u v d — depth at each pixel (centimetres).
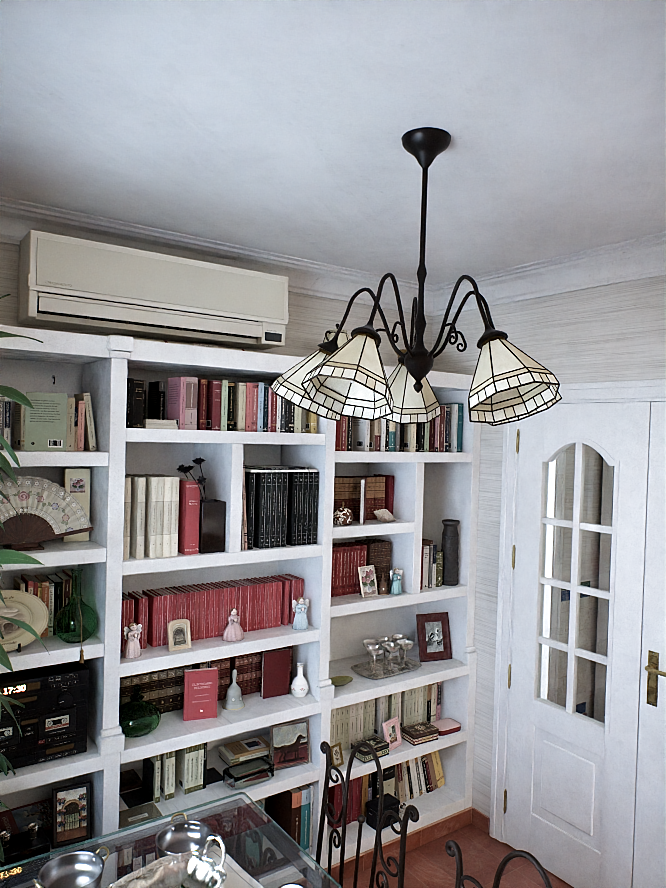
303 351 309.1
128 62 137.9
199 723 249.7
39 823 233.6
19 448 220.3
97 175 200.6
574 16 118.5
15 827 230.9
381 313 172.4
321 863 276.2
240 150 179.6
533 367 139.6
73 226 242.6
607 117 155.1
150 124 165.8
